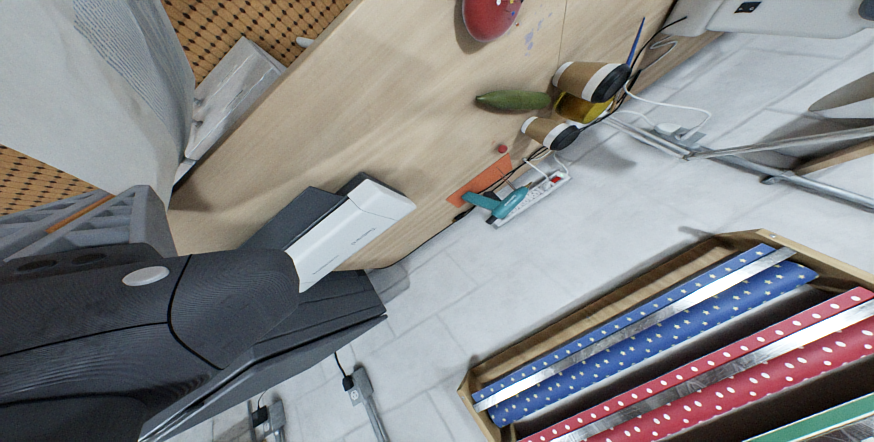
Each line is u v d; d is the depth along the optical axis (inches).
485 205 20.97
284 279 2.26
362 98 9.10
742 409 15.22
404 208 13.90
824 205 16.79
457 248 28.94
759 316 16.29
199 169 8.18
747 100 21.07
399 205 13.27
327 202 11.76
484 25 8.08
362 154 11.55
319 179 11.46
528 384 17.63
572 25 11.62
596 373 16.66
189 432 39.22
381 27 7.43
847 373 14.00
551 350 20.93
